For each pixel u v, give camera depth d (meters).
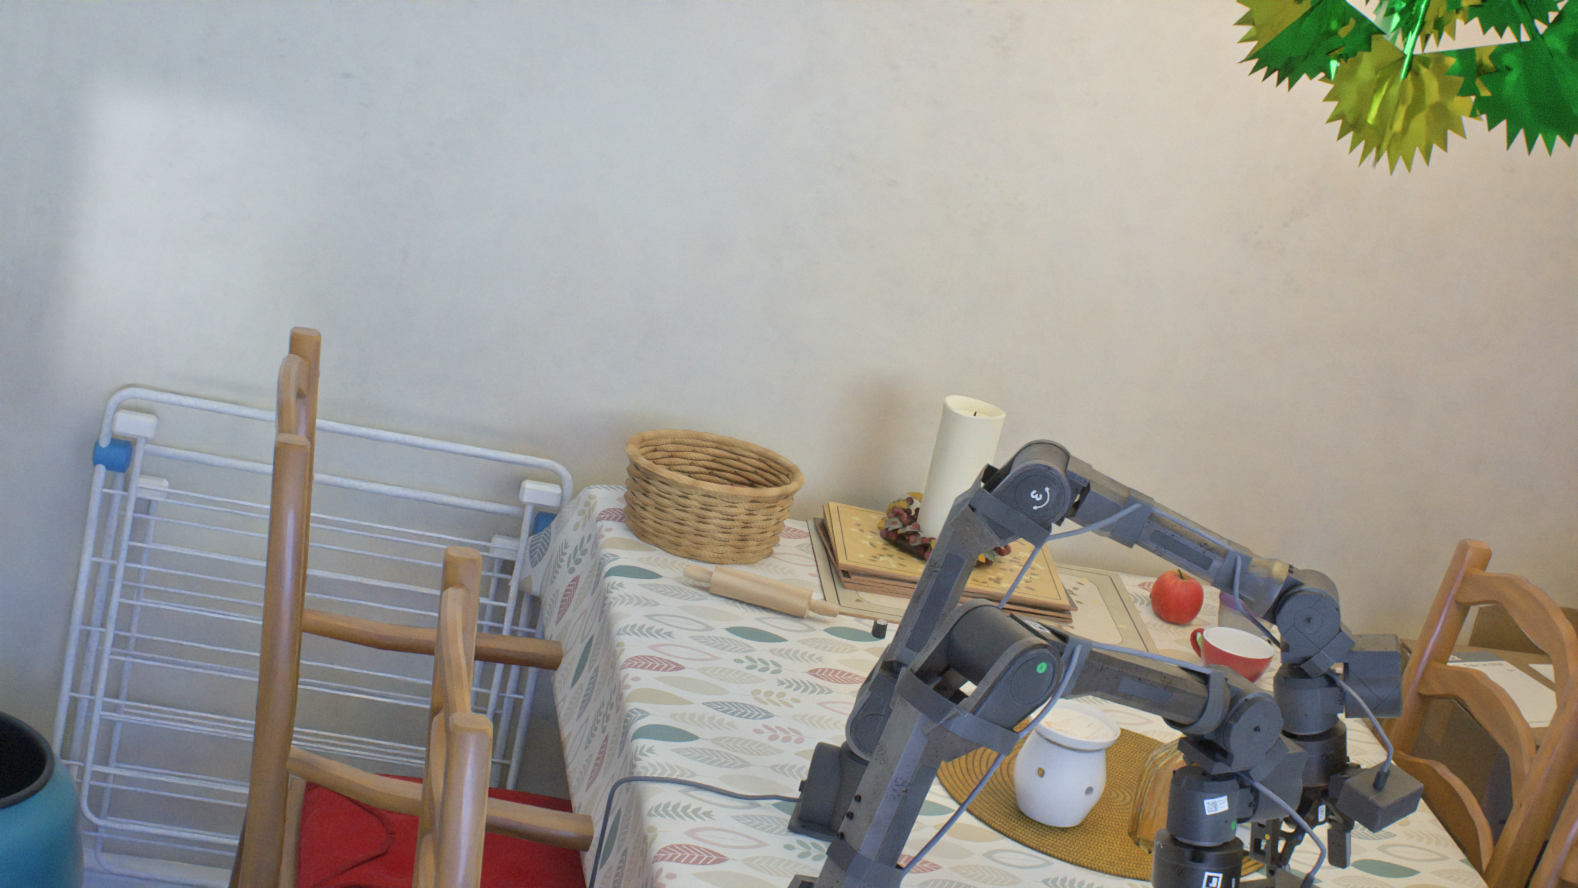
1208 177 3.386
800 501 3.482
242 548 3.433
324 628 3.102
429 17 3.228
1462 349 3.496
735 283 3.375
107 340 3.325
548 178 3.308
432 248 3.324
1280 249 3.427
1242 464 3.522
